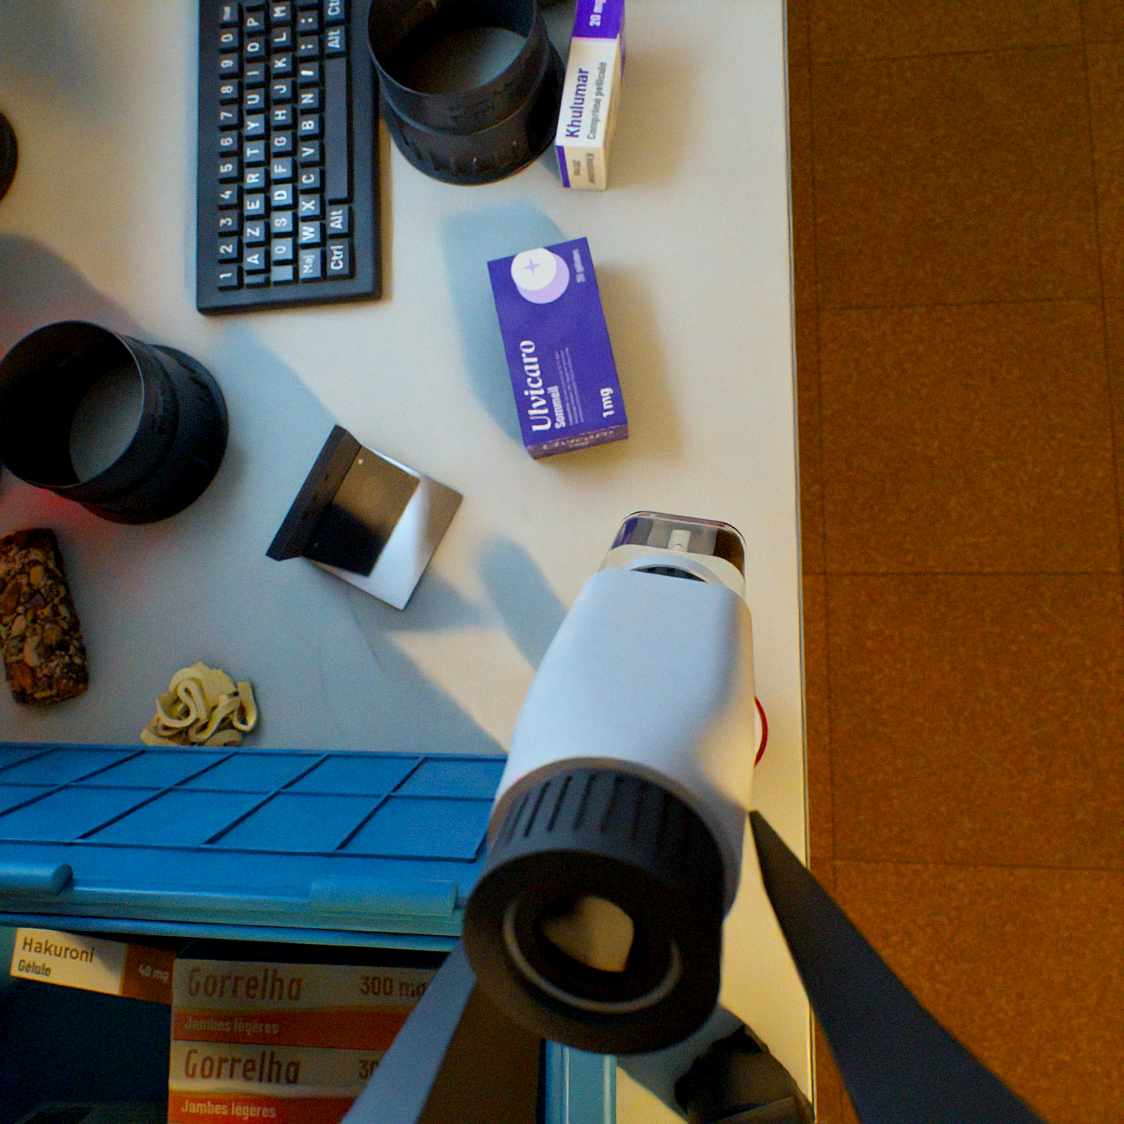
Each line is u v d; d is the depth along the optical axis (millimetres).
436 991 95
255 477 464
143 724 455
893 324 1345
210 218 473
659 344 444
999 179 1351
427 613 443
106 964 394
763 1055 383
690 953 74
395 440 456
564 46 471
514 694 432
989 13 1386
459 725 433
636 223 454
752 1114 305
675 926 73
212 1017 303
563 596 434
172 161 494
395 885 220
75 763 360
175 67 502
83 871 244
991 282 1333
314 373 467
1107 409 1288
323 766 352
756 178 448
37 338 424
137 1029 431
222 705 436
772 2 459
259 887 232
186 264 485
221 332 477
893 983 73
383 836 270
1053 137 1348
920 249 1354
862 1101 64
